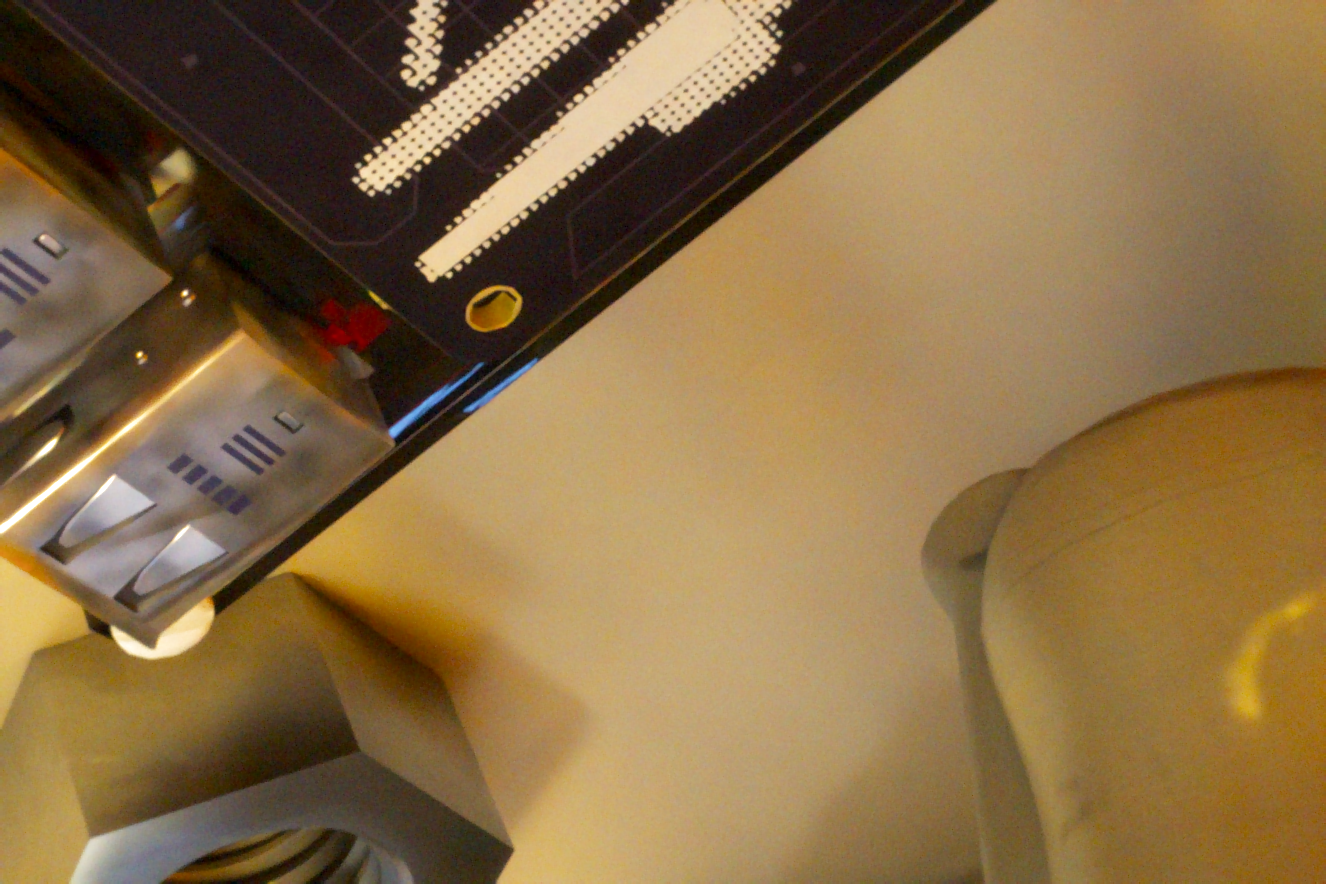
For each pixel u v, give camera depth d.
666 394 0.204
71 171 0.144
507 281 0.158
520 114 0.151
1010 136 0.199
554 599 0.214
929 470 0.218
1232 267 0.215
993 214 0.203
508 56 0.148
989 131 0.198
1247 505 0.069
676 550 0.215
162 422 0.153
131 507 0.156
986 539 0.074
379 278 0.155
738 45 0.153
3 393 0.148
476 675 0.217
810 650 0.228
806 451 0.212
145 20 0.140
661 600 0.218
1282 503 0.068
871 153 0.195
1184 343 0.219
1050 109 0.198
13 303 0.144
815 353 0.206
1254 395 0.072
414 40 0.146
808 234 0.198
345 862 0.211
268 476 0.158
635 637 0.220
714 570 0.218
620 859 0.237
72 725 0.195
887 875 0.251
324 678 0.196
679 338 0.201
